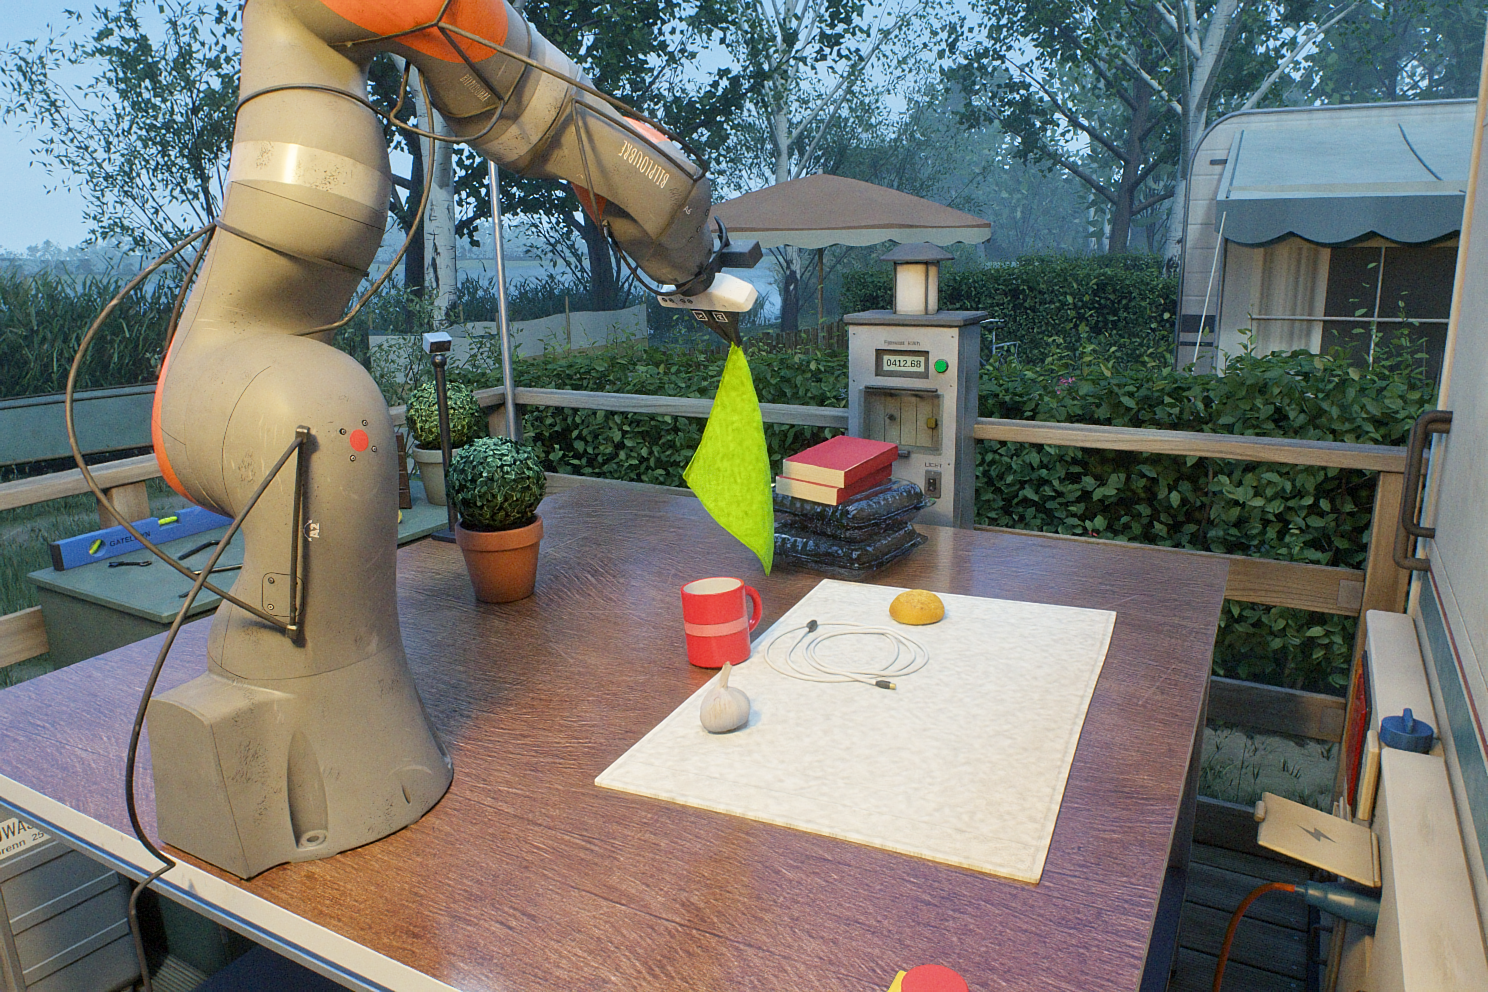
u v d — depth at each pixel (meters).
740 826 0.903
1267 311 4.320
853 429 2.183
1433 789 1.216
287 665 0.854
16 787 1.002
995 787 0.949
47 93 10.554
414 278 14.358
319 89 0.851
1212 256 6.483
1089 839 0.869
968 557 1.653
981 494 3.886
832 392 4.100
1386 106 5.861
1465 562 1.335
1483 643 1.155
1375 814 1.366
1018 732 1.054
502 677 1.231
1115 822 0.893
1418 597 1.755
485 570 1.467
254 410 0.795
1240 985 1.744
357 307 0.880
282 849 0.855
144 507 1.988
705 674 1.227
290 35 0.872
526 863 0.855
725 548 1.733
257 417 0.794
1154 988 1.437
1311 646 3.599
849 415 2.180
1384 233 3.878
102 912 1.707
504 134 1.000
